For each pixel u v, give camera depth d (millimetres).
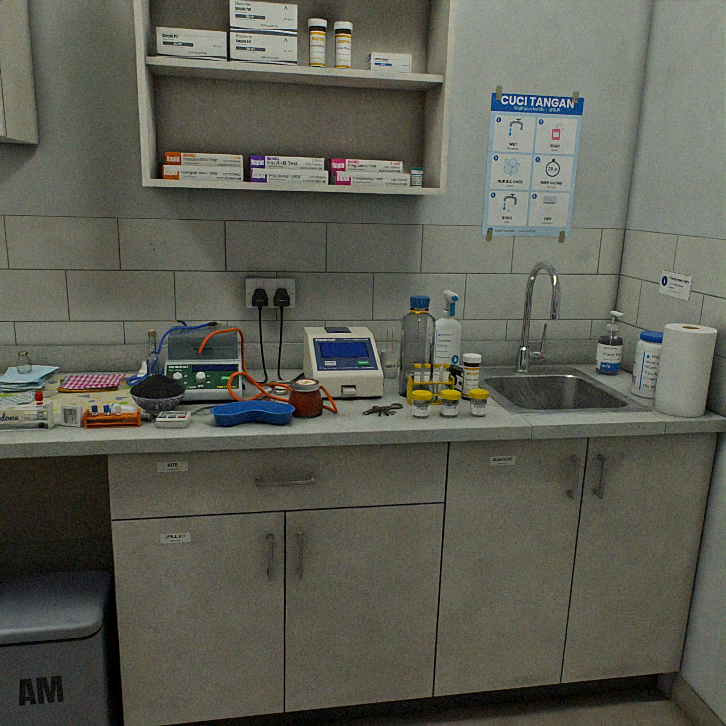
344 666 1799
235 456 1604
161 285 2038
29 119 1798
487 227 2169
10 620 1597
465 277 2199
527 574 1830
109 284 2011
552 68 2084
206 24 1877
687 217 1944
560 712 1974
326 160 2020
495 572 1810
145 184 1755
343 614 1760
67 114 1883
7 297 1971
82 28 1839
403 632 1806
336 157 2023
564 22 2057
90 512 2138
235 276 2069
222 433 1574
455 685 1877
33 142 1830
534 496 1774
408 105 2023
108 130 1910
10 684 1594
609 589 1889
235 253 2053
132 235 1989
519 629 1869
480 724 1920
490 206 2154
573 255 2245
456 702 1972
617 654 1950
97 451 1519
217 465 1602
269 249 2068
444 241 2157
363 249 2118
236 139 1962
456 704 1974
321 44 1808
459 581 1797
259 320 2057
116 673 1834
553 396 2179
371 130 2022
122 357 2054
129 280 2018
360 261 2126
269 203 2034
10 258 1947
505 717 1948
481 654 1867
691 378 1767
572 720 1946
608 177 2200
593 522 1826
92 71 1868
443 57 1839
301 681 1787
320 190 1836
